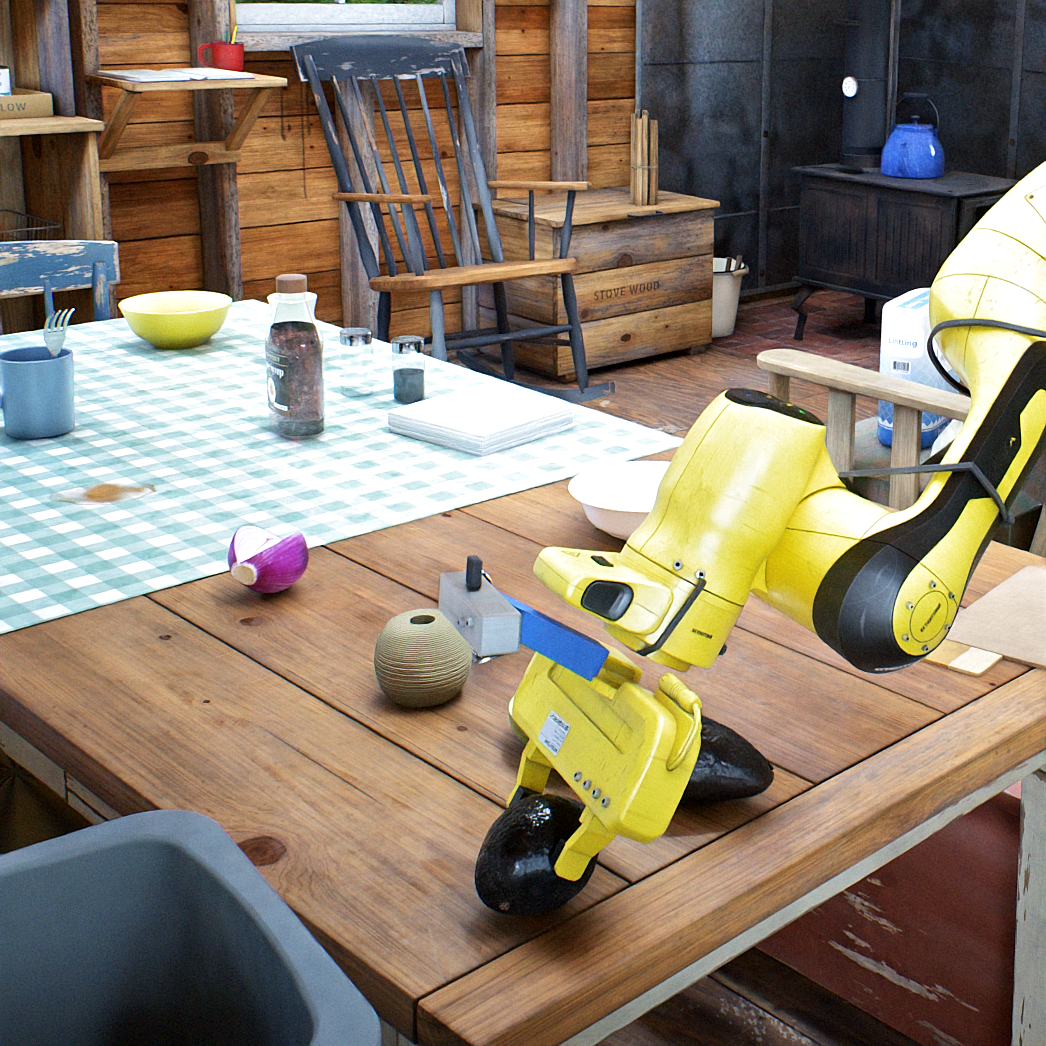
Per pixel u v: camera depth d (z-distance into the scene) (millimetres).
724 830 1132
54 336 1883
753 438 1025
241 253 4751
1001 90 6223
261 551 1459
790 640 1447
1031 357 1104
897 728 1291
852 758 1240
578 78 5412
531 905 998
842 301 6331
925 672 1395
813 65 6253
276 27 4674
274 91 4739
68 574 1515
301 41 4617
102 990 872
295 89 4790
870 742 1266
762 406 1037
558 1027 946
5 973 839
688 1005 2104
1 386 1888
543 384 4984
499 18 5304
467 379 2238
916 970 1930
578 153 5469
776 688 1351
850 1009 2111
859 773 1218
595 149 5715
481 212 5101
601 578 988
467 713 1284
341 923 1006
